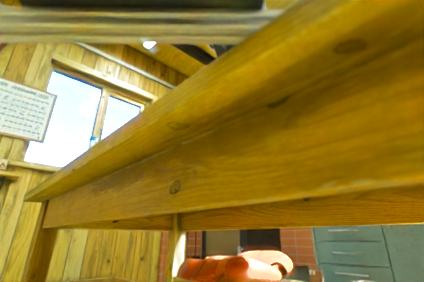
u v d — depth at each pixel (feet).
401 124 0.509
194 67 10.209
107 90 8.267
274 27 0.584
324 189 0.588
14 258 5.330
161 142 1.110
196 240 8.636
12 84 6.146
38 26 0.629
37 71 6.668
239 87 0.705
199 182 0.933
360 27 0.504
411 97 0.509
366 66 0.594
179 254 3.694
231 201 0.791
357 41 0.540
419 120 0.488
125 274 6.792
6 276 5.169
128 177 1.404
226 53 0.699
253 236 6.515
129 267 6.915
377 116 0.546
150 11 0.646
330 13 0.481
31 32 0.662
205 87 0.729
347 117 0.594
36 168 5.935
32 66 6.616
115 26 0.629
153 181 1.186
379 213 2.014
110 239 6.771
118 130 1.173
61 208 2.276
